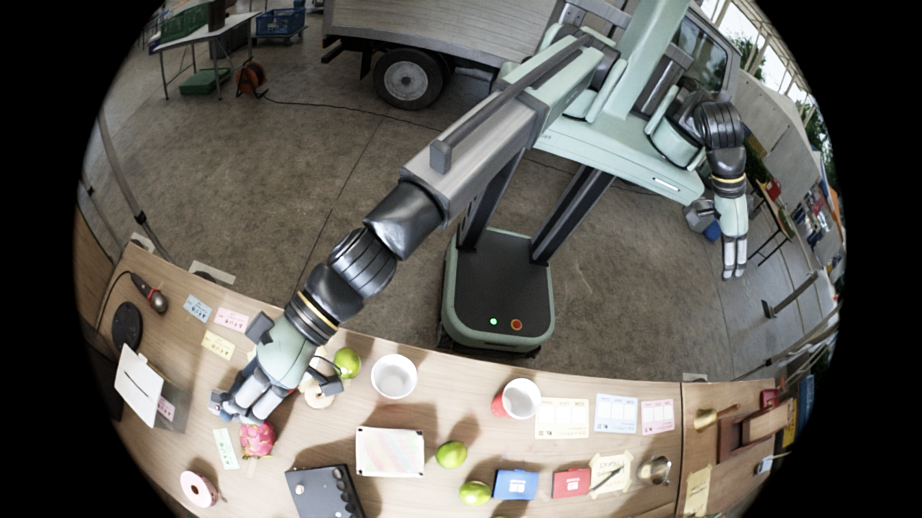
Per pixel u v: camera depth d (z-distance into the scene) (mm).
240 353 553
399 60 1992
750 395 805
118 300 463
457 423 603
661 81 691
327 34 1828
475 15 1665
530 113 397
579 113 602
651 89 733
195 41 1436
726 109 260
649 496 549
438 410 610
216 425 445
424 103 2279
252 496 385
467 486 491
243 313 603
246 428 413
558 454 601
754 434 524
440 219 358
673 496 547
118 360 369
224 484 373
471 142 367
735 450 607
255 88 2025
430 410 606
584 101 576
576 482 550
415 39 1844
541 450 601
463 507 497
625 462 607
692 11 1232
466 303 1264
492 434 604
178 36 1387
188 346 511
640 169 652
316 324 285
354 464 502
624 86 631
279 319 285
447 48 1884
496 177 1068
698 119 312
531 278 1411
